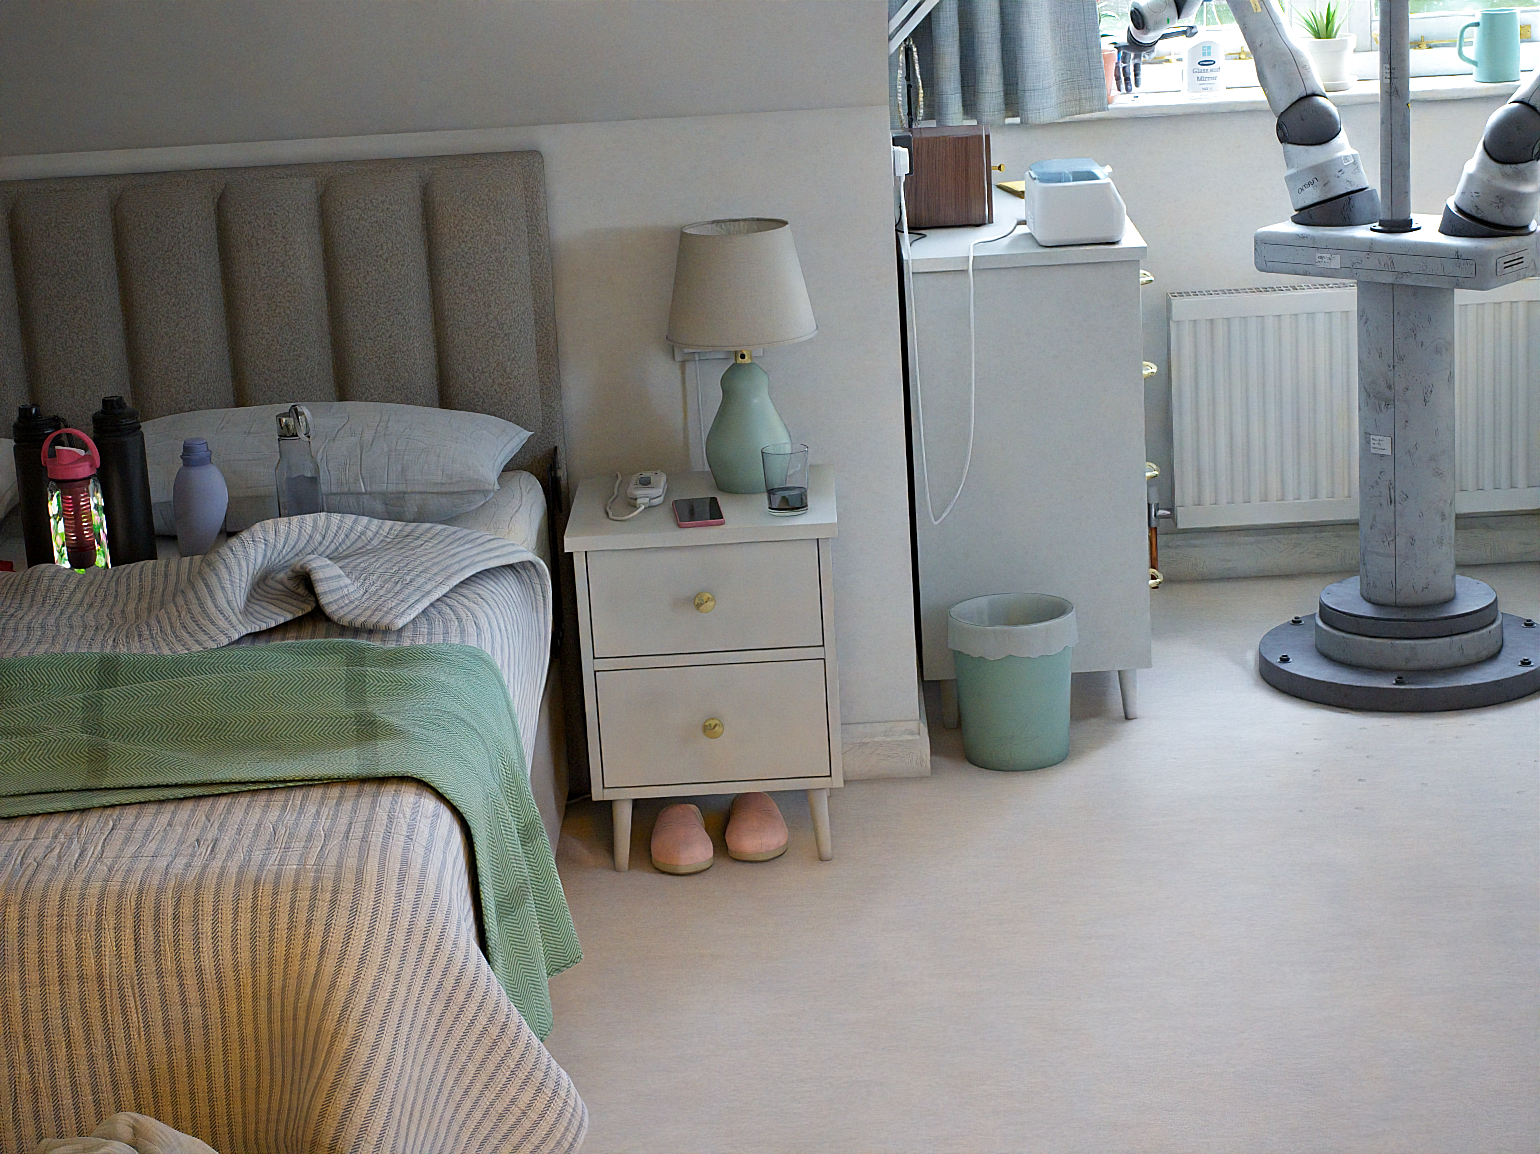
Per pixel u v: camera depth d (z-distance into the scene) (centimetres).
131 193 513.5
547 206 520.2
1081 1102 413.5
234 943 325.8
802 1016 446.2
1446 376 566.2
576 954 394.6
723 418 508.2
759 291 496.4
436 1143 330.8
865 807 529.6
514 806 386.6
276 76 501.2
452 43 495.1
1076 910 479.0
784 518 492.0
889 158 517.9
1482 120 630.3
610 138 517.3
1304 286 633.4
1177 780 533.5
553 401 522.4
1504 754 536.5
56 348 518.2
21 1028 326.4
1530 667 566.7
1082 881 490.6
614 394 528.2
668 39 496.5
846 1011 447.0
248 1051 328.0
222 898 327.6
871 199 519.6
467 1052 334.2
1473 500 639.7
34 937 326.8
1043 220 542.8
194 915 326.6
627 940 478.0
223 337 519.5
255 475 473.7
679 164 518.3
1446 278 547.2
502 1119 338.1
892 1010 446.4
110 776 359.3
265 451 476.6
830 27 495.4
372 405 493.5
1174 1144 400.0
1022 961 460.9
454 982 332.7
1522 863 487.0
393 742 365.4
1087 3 613.3
